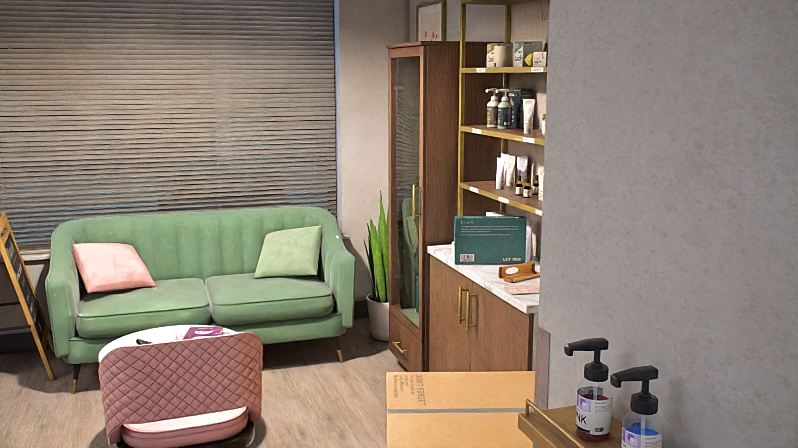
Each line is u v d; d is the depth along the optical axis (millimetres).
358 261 5066
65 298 3815
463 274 3229
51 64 4345
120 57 4444
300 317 4163
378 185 5012
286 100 4777
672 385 926
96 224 4407
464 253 3269
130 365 2387
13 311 4472
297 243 4451
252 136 4743
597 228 1061
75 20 4336
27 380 4103
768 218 766
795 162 730
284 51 4713
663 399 944
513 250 3268
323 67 4811
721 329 840
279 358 4413
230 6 4567
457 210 3699
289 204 4901
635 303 987
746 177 791
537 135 2988
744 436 816
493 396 2414
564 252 1150
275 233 4579
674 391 923
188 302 4015
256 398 2604
